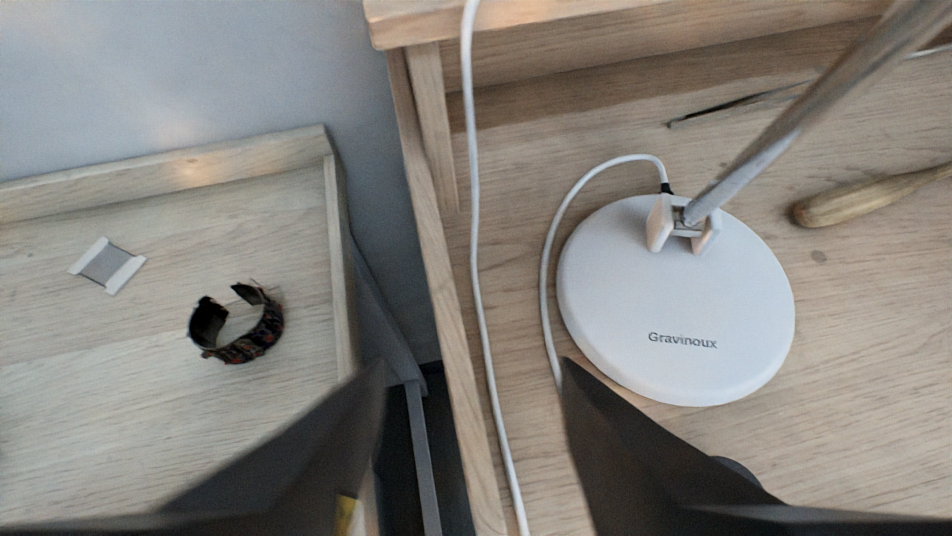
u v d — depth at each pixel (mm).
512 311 352
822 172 408
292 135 484
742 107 438
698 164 416
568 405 113
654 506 73
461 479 1140
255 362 411
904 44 142
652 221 343
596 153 426
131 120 446
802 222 369
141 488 364
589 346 321
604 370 317
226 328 428
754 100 452
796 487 288
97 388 404
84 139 452
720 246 349
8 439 385
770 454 298
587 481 102
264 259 463
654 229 336
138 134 460
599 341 319
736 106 437
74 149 459
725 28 480
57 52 380
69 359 418
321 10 398
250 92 448
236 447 377
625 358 312
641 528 78
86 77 402
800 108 186
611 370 314
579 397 104
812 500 284
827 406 311
